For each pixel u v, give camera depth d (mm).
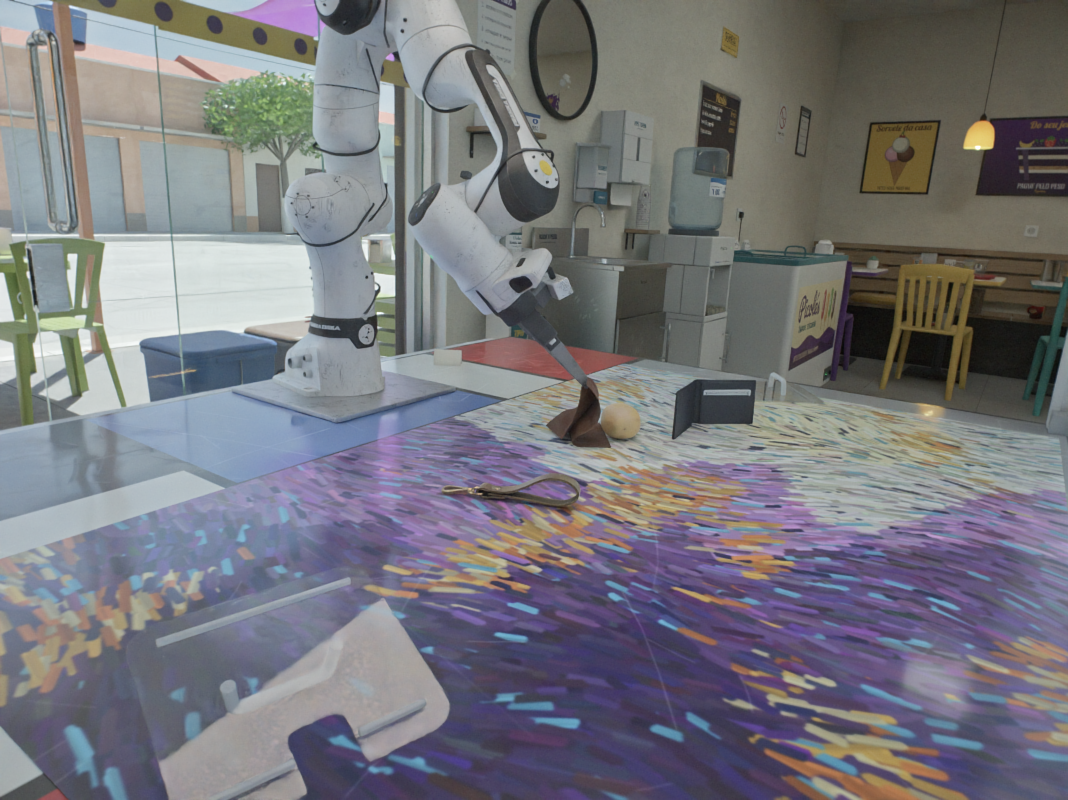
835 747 480
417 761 452
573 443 1083
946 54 5511
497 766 451
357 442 1060
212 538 738
